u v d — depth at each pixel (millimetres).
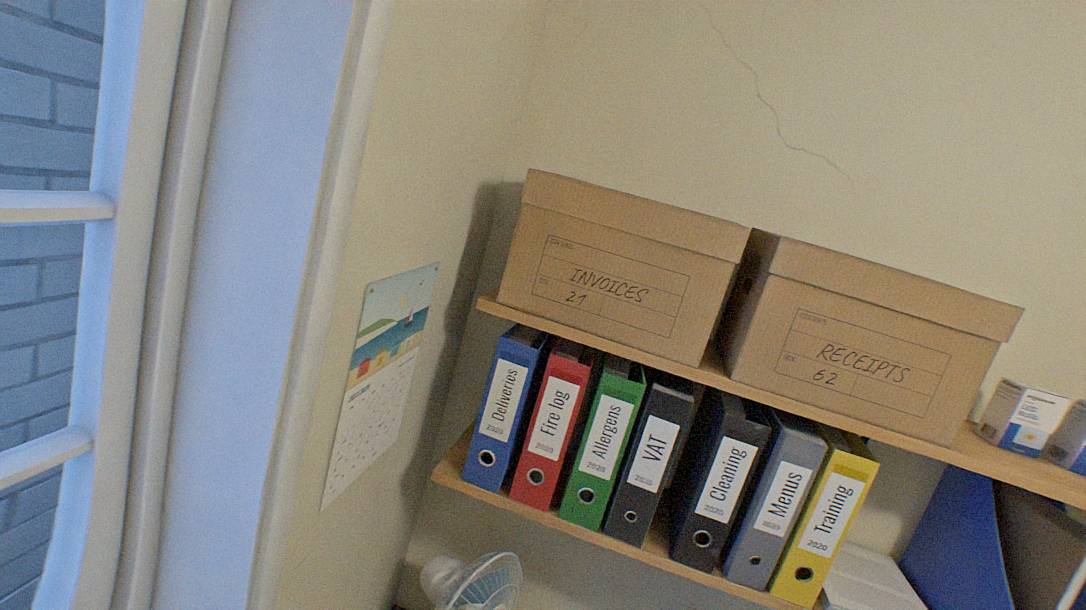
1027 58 1022
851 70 1085
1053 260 1060
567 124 1222
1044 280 1068
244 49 585
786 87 1116
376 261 776
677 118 1171
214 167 615
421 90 750
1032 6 1012
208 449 679
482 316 1335
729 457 989
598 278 991
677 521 1086
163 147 583
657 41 1156
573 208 978
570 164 1233
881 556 1189
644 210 950
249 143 601
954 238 1089
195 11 557
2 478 535
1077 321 1069
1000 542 1018
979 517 1023
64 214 505
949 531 1078
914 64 1058
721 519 1010
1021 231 1062
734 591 1020
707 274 946
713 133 1160
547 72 1214
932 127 1068
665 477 1019
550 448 1061
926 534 1135
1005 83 1032
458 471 1138
